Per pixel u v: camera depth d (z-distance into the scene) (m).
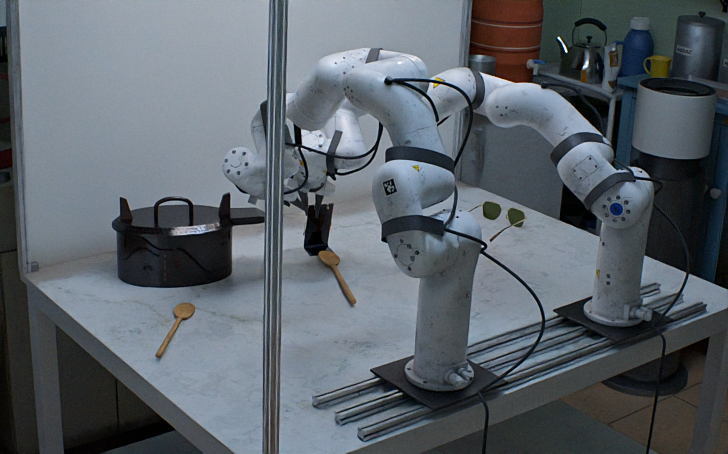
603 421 3.503
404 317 2.435
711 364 2.649
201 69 2.705
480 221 3.003
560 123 2.314
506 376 2.164
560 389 2.259
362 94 2.025
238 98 2.793
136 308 2.414
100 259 2.651
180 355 2.225
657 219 3.507
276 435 1.814
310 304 2.475
